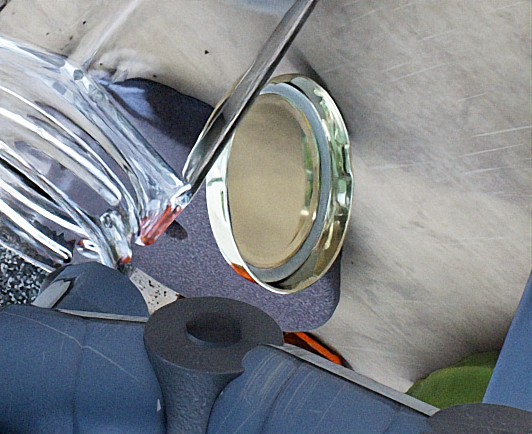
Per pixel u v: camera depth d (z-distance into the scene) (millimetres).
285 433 90
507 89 241
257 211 271
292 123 287
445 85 254
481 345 354
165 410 99
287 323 382
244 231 266
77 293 132
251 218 269
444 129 268
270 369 96
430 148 279
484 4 223
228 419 94
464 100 254
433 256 325
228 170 263
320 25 265
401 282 353
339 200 293
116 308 132
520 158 259
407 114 273
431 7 234
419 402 93
